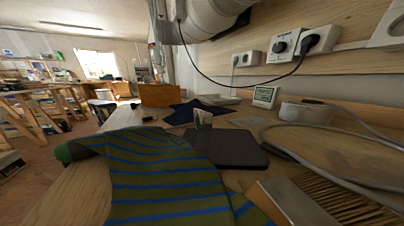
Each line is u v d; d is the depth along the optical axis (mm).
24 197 837
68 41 4025
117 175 120
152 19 1909
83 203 98
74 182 117
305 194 94
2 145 1072
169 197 98
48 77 3941
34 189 897
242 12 430
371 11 248
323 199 93
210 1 395
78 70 4430
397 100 254
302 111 254
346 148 176
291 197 91
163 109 342
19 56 3774
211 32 538
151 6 1782
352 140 198
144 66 4800
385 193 107
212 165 127
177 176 117
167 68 1875
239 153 148
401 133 224
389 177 124
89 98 4534
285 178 108
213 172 122
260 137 199
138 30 3545
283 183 103
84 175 126
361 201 91
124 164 134
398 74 247
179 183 112
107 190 109
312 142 192
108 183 117
